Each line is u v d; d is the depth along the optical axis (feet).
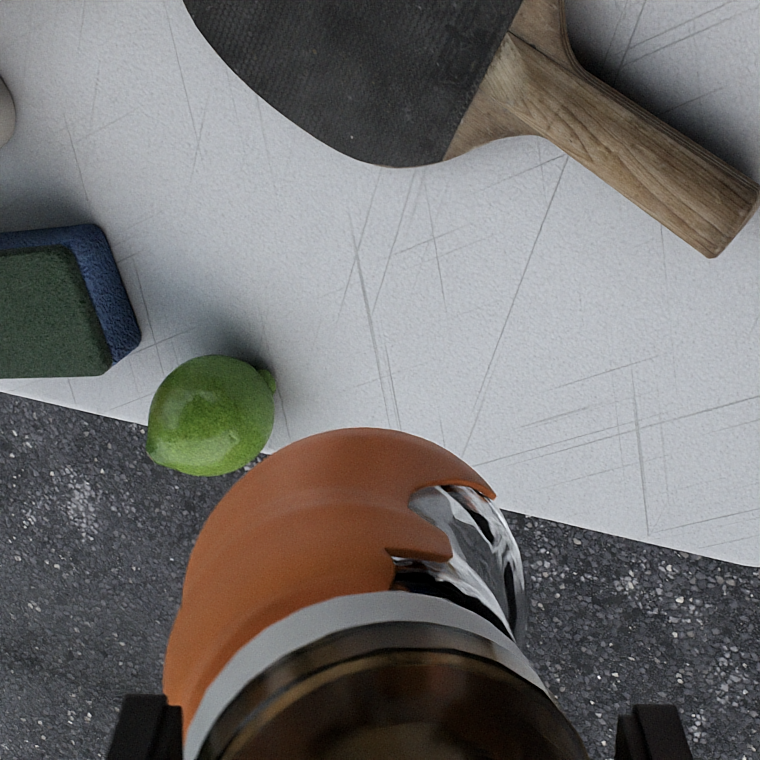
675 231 1.760
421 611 0.707
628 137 1.738
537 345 2.039
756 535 2.021
